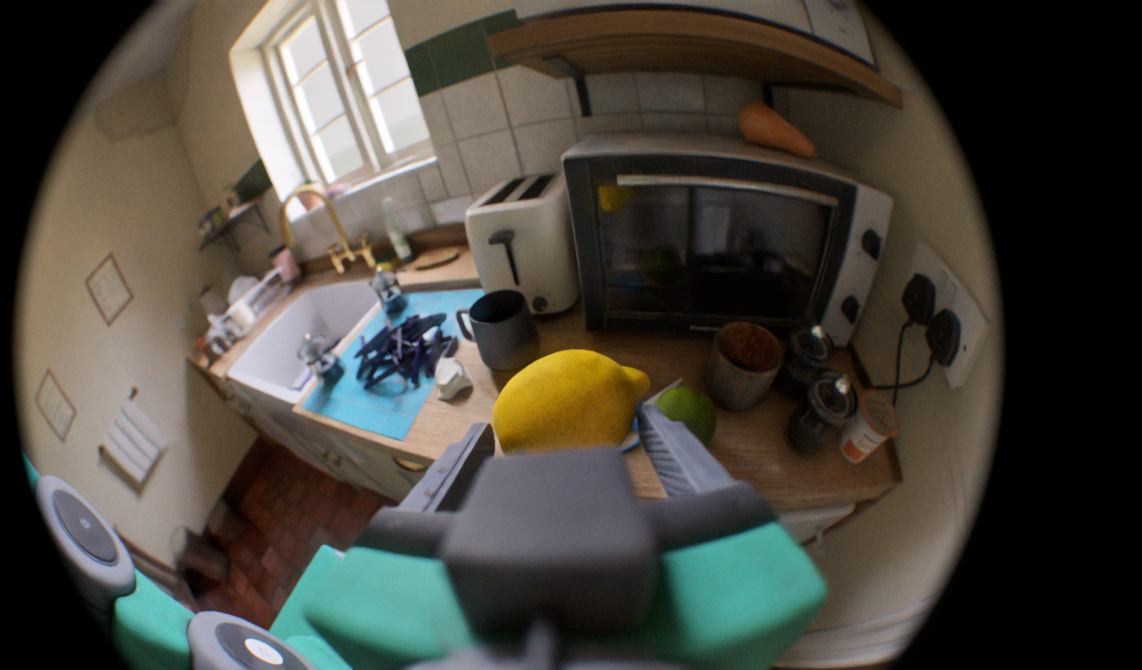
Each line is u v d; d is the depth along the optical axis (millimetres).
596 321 410
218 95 570
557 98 524
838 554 197
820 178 166
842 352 280
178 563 756
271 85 694
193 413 1141
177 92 493
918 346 121
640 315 383
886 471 140
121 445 586
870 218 150
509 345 386
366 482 1071
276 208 987
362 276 921
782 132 210
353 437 428
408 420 410
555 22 183
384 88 747
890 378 180
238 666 53
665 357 383
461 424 386
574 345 444
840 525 216
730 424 285
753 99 351
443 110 605
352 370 533
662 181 221
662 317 370
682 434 120
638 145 278
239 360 778
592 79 468
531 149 632
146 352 841
